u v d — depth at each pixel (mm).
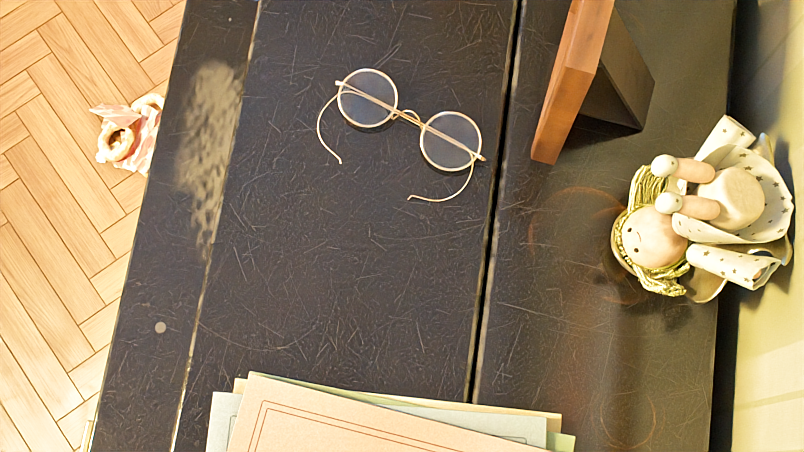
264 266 715
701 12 763
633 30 760
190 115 1298
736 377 707
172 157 1283
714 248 639
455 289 709
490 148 737
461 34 761
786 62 693
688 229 636
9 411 1985
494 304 706
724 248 660
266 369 696
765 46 747
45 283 2053
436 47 758
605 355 696
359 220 723
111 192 2104
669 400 687
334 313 706
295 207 726
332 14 766
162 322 1228
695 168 610
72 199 2099
